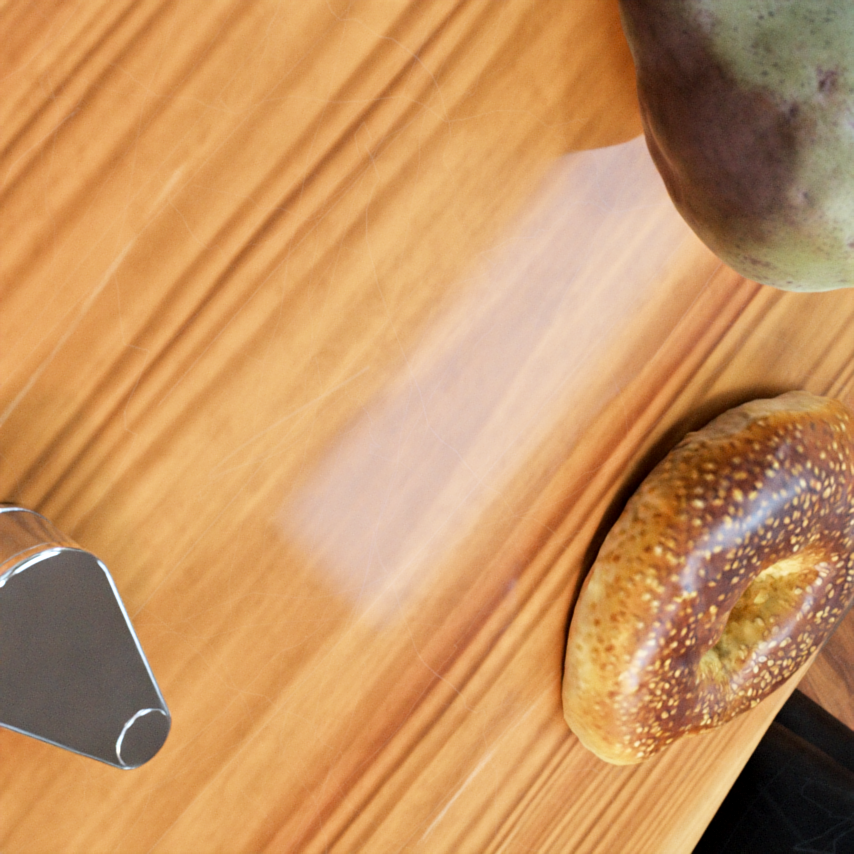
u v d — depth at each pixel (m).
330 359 0.407
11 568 0.343
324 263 0.395
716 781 0.610
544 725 0.524
